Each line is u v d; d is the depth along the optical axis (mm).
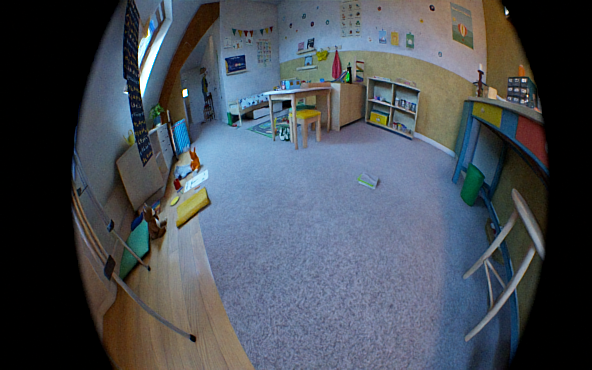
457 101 1093
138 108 326
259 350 329
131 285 259
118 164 379
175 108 1779
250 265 565
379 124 1981
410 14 1049
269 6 2391
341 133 1767
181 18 821
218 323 366
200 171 1261
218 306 413
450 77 1045
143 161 399
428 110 1543
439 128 1494
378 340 333
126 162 478
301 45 2678
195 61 3692
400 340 309
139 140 358
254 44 2643
